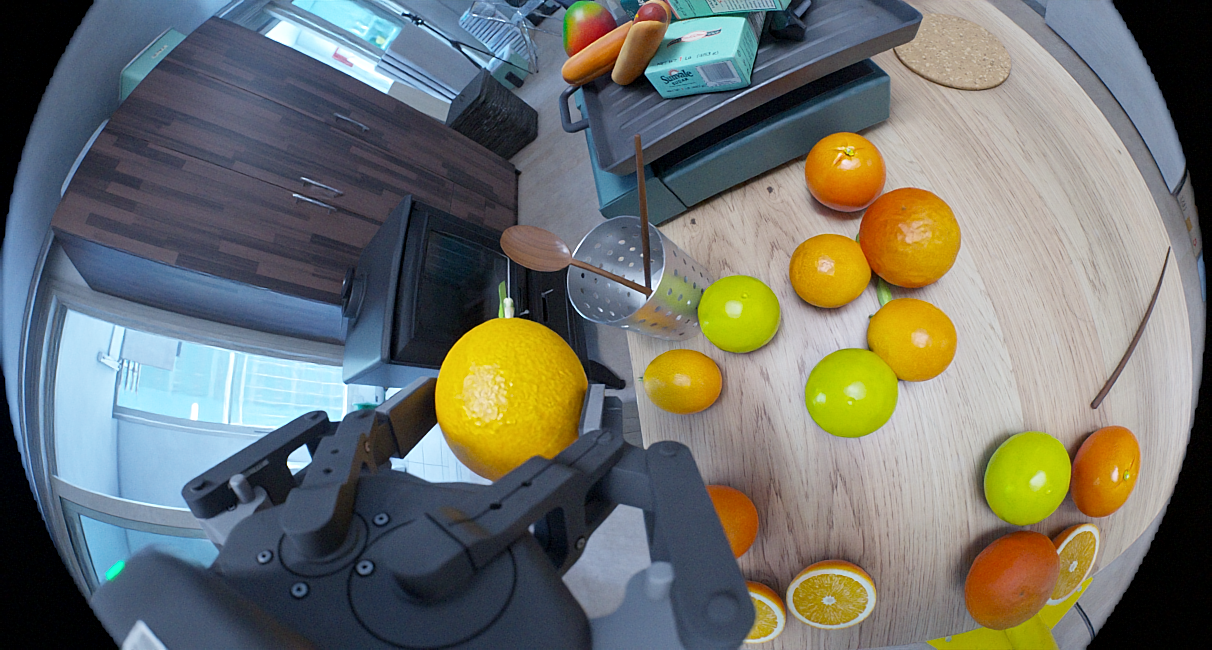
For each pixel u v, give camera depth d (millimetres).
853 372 201
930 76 222
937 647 341
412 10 2295
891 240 190
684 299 286
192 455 1247
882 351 204
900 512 193
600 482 88
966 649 271
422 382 129
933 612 134
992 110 181
